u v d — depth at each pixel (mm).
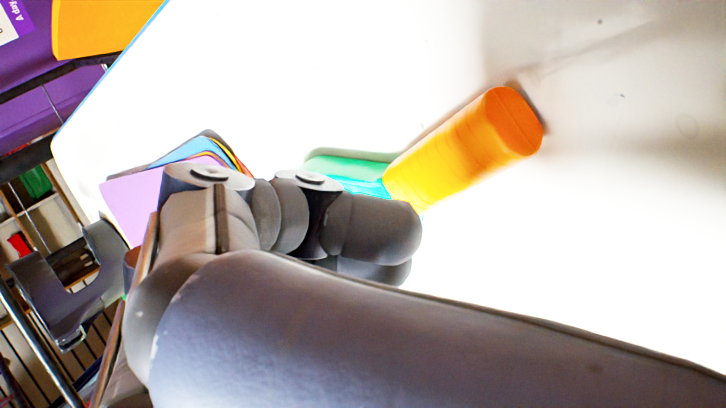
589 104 153
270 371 56
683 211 148
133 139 450
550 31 151
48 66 2076
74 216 4353
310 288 61
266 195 106
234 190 99
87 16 483
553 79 157
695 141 137
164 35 319
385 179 210
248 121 297
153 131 408
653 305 169
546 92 161
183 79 329
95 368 3309
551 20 149
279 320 58
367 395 52
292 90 253
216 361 58
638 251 164
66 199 4357
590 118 155
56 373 923
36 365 4457
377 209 116
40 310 602
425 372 52
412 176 195
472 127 164
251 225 90
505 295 216
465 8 166
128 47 375
